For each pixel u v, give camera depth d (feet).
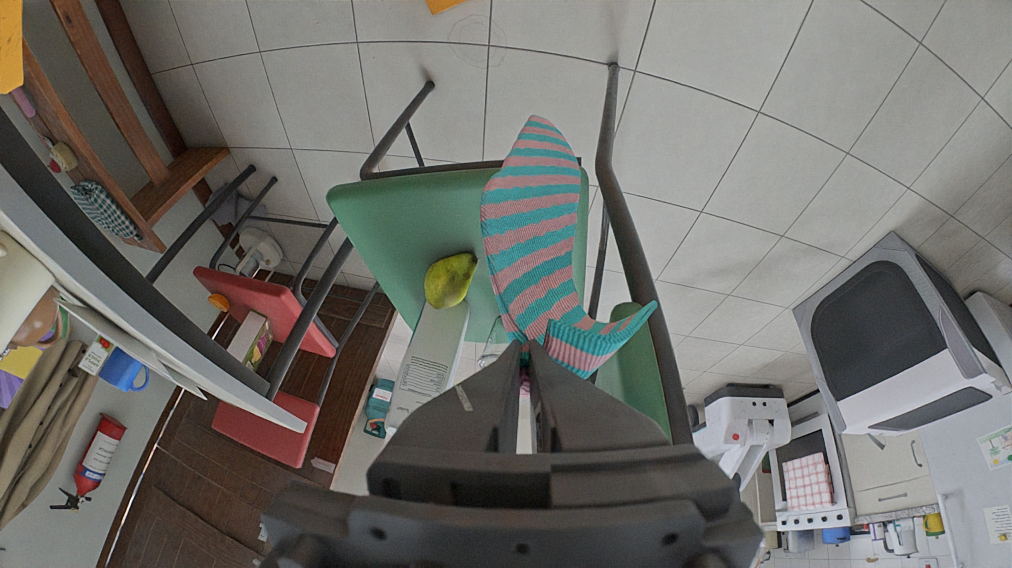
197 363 0.983
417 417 0.207
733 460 4.909
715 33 1.584
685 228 2.939
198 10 1.763
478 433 0.187
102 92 1.568
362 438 8.383
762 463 6.416
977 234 1.665
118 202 1.844
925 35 0.922
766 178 2.285
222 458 3.051
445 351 1.576
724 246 2.988
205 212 2.685
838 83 1.482
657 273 3.513
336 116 2.632
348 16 1.902
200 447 3.076
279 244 4.428
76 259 0.491
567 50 1.944
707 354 4.711
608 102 1.493
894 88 1.292
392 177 1.329
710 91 1.903
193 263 3.634
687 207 2.748
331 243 4.171
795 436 5.253
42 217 0.382
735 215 2.669
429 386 1.466
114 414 2.403
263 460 3.134
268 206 3.776
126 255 2.551
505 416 0.239
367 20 1.926
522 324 0.483
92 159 1.493
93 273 0.547
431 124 2.601
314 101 2.520
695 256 3.189
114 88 1.669
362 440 8.347
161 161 2.444
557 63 2.033
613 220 0.951
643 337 0.658
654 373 0.604
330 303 4.644
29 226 0.352
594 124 2.352
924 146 1.448
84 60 1.297
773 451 5.760
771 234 2.709
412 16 1.889
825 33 1.283
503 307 0.421
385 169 3.060
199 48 2.060
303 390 3.821
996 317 1.715
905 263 1.956
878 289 2.249
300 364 4.050
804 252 2.748
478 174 1.197
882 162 1.737
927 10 0.809
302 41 2.065
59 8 0.913
